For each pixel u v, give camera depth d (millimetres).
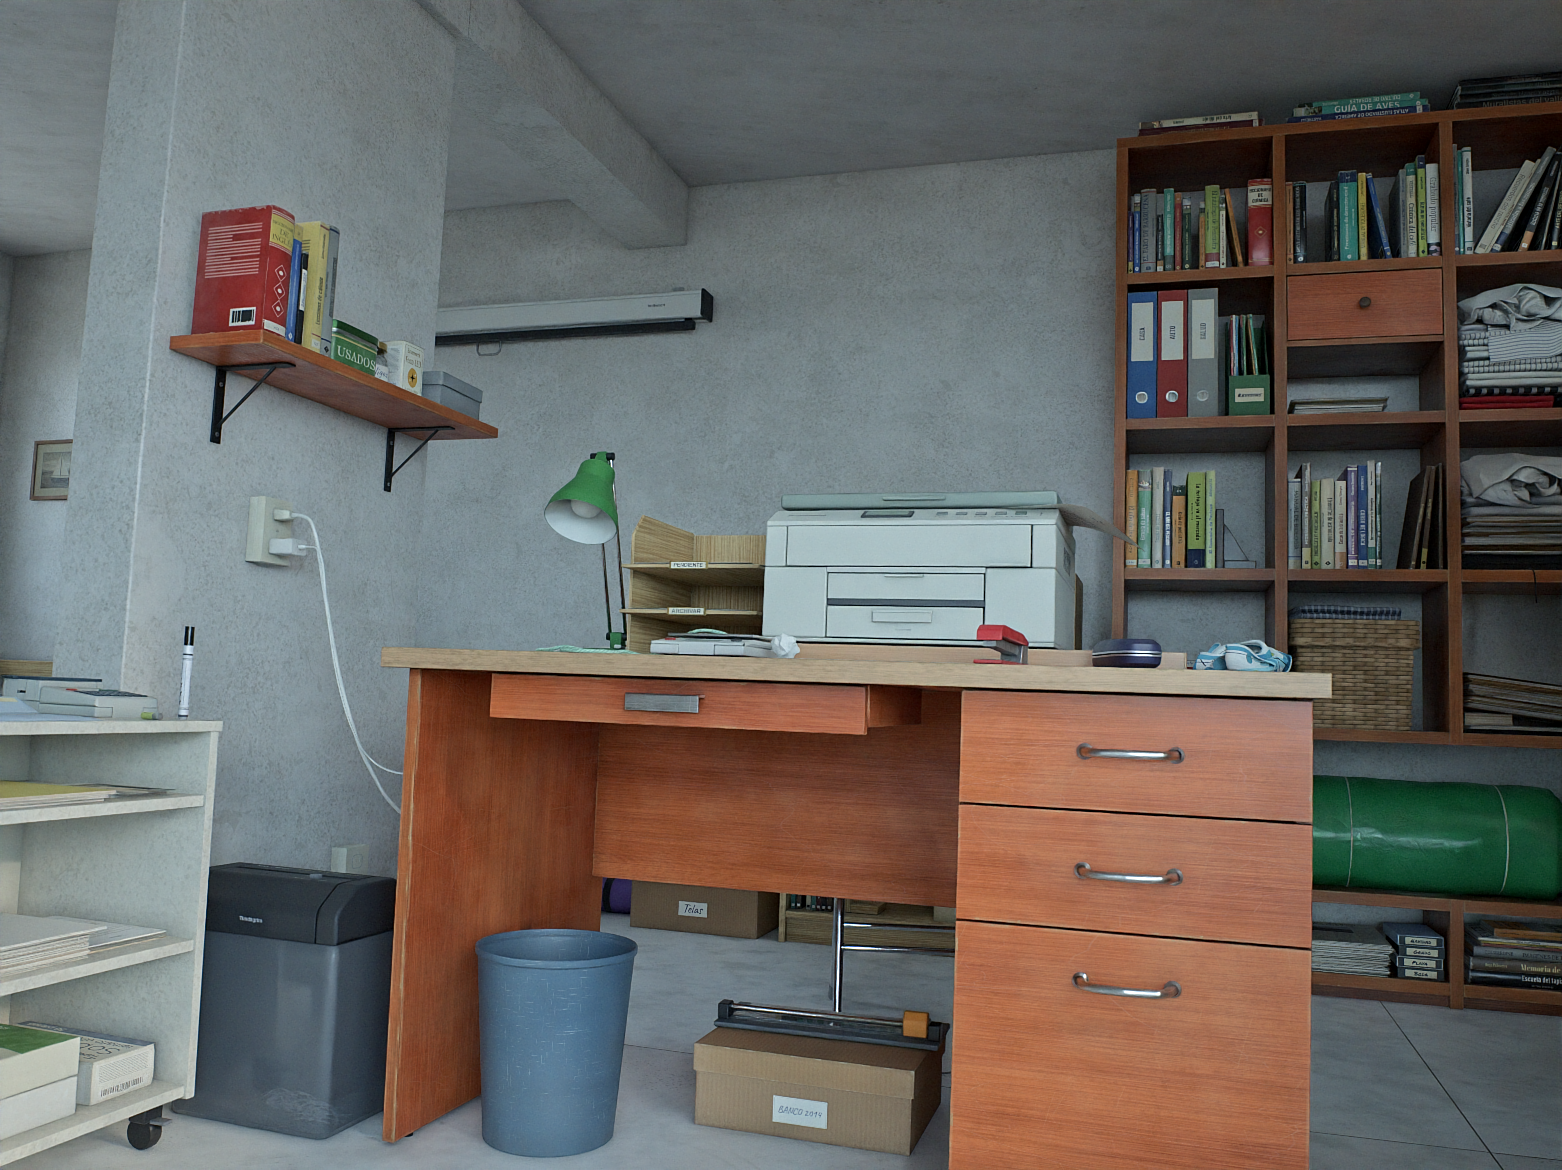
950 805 2249
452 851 1967
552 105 3209
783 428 3942
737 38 3168
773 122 3632
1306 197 3529
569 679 1792
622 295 4070
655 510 4049
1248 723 1501
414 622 2697
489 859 2075
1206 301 3271
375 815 2567
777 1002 2785
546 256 4267
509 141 3367
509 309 4193
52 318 4939
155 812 1839
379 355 2453
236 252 2013
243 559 2192
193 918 1800
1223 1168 1460
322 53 2377
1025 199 3778
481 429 2595
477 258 4352
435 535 4291
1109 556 3599
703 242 4092
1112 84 3325
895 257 3886
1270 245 3241
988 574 1842
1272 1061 1455
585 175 3576
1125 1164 1493
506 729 2126
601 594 4078
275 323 2004
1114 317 3662
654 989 2862
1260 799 1489
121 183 2038
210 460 2112
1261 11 2939
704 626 2428
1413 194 3148
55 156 4026
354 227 2481
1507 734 2967
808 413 3922
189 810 1820
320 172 2378
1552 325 3017
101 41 3273
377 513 2566
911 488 3797
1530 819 2937
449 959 1960
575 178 3600
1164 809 1521
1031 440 3701
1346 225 3184
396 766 2637
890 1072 1880
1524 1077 2365
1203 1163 1467
